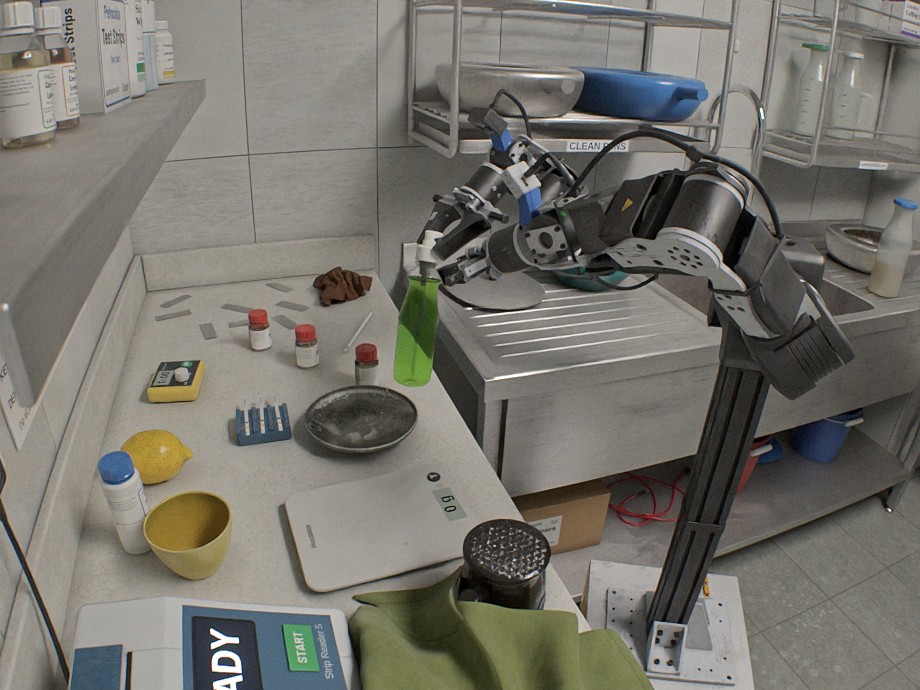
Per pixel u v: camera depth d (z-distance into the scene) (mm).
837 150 1886
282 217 1440
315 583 642
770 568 1815
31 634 478
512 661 539
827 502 1809
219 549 631
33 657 468
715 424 836
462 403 1846
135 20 673
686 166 1748
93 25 516
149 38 786
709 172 502
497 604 573
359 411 972
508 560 578
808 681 1422
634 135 594
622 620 1102
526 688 525
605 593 1175
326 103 1361
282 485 812
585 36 1484
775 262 535
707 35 1586
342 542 701
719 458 856
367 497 774
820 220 2016
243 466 843
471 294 1397
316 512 744
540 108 1155
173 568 622
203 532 695
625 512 1773
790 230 1978
